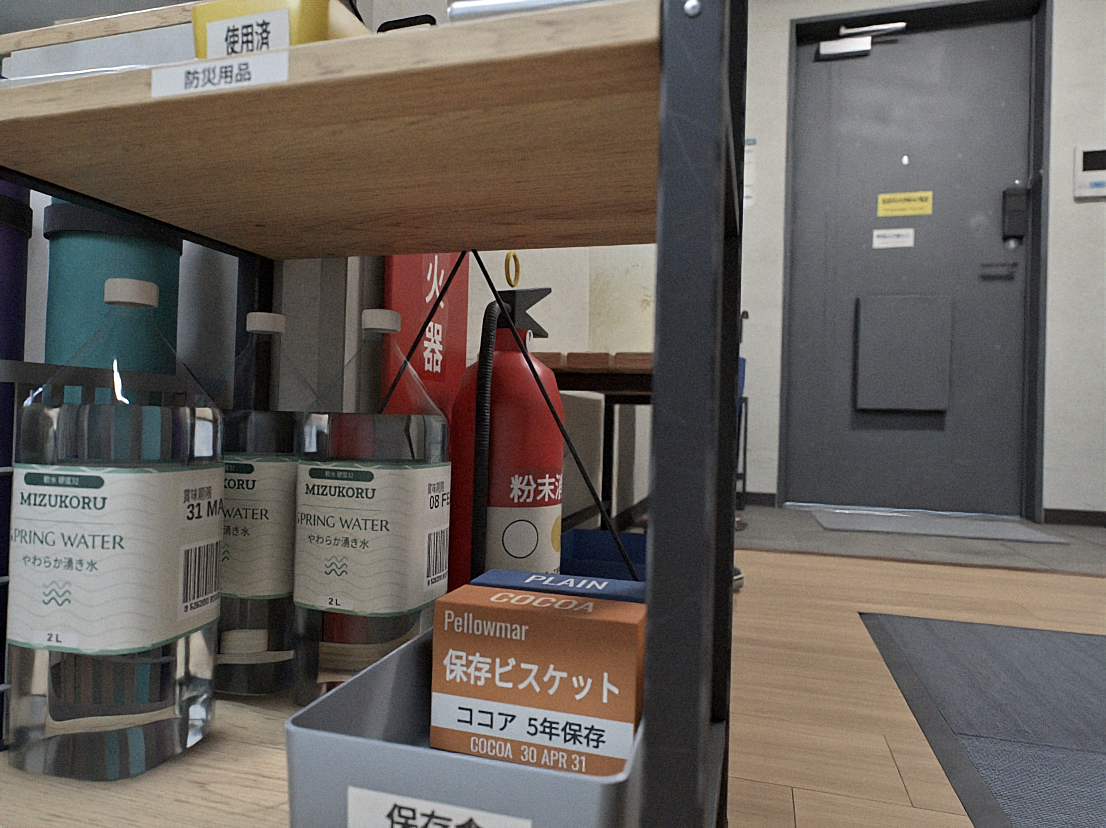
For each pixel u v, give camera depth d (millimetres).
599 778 299
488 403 714
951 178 2847
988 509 2785
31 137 400
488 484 728
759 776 656
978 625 1178
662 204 276
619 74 308
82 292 632
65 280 633
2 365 514
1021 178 2776
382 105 346
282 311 706
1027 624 1214
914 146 2888
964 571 1667
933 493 2842
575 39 290
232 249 653
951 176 2847
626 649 433
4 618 629
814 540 2066
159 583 433
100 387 589
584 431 1645
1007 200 2753
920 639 1089
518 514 729
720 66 272
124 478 419
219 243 636
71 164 443
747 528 2271
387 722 439
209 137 392
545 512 745
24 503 428
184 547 451
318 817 335
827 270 2972
